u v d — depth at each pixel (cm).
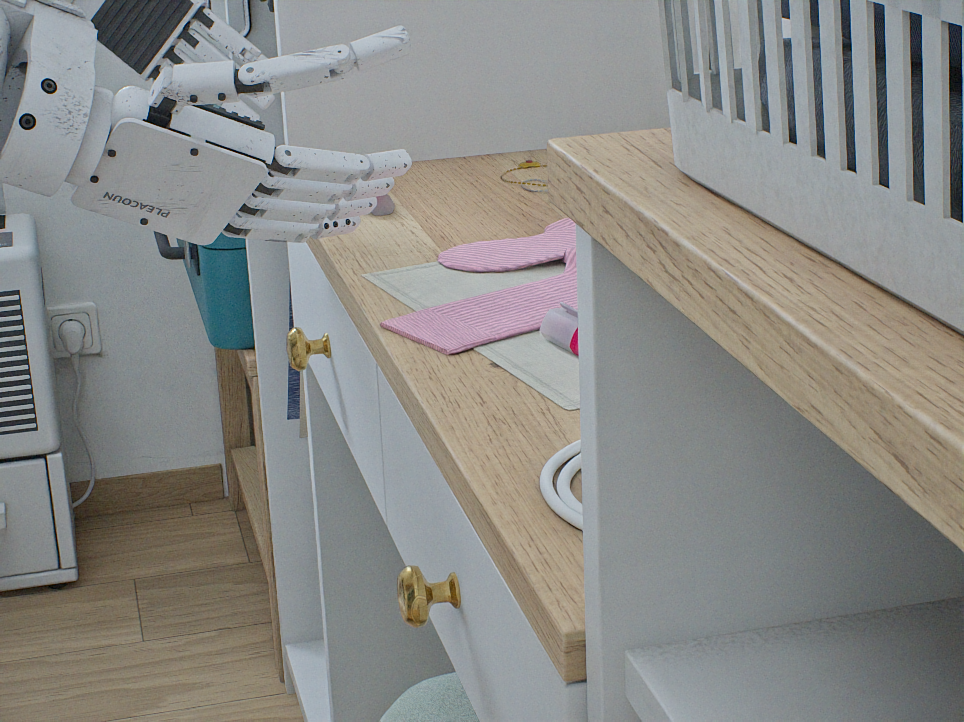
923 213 45.0
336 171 95.3
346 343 128.8
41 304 238.4
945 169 43.7
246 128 92.7
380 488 121.1
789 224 53.3
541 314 114.0
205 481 278.0
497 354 108.3
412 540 110.7
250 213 97.0
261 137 92.9
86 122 88.3
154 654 232.9
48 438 243.6
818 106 56.3
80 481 273.7
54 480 245.7
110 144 90.2
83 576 255.6
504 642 87.5
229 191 93.7
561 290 118.8
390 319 114.7
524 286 119.9
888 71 45.4
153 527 270.6
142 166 91.8
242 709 218.7
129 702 221.5
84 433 271.7
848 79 54.9
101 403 270.9
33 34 89.3
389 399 113.0
